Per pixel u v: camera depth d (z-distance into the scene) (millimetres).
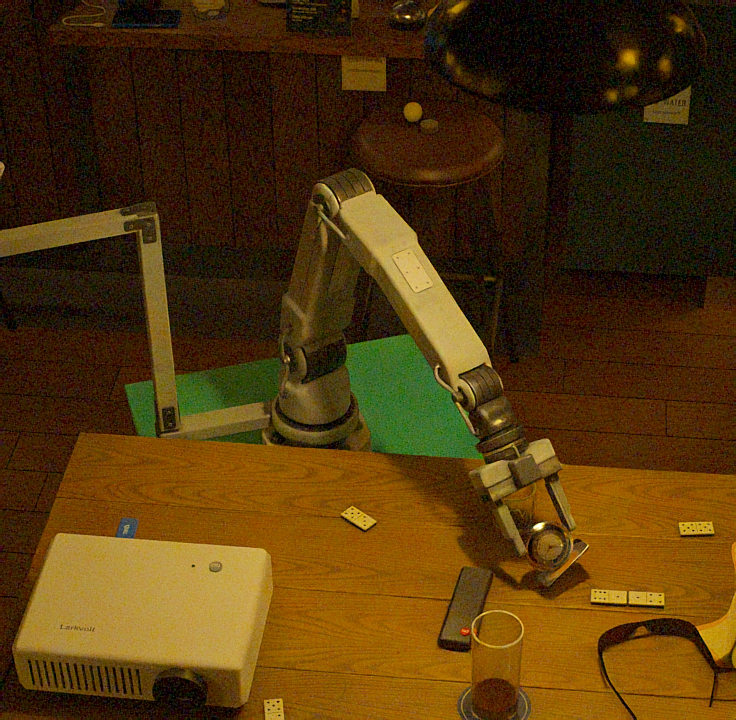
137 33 4118
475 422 2493
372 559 2588
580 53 1845
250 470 2737
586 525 2638
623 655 2440
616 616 2497
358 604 2519
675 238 4607
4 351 4612
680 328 4666
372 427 3065
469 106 4046
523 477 2462
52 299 4783
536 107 1858
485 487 2471
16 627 2486
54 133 4620
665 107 4371
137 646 2325
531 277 4739
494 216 4639
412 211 4656
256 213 4710
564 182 5204
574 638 2466
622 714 2359
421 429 3060
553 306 4742
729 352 4588
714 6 4192
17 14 4413
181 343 4631
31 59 4489
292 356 2839
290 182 4640
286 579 2557
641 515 2654
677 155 4454
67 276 4863
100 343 4634
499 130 3974
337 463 2748
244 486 2709
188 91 4502
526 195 4580
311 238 2635
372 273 2549
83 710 2370
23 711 2368
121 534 2534
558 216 5069
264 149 4586
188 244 4796
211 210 4720
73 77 4502
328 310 2773
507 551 2598
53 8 4165
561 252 4932
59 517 2658
